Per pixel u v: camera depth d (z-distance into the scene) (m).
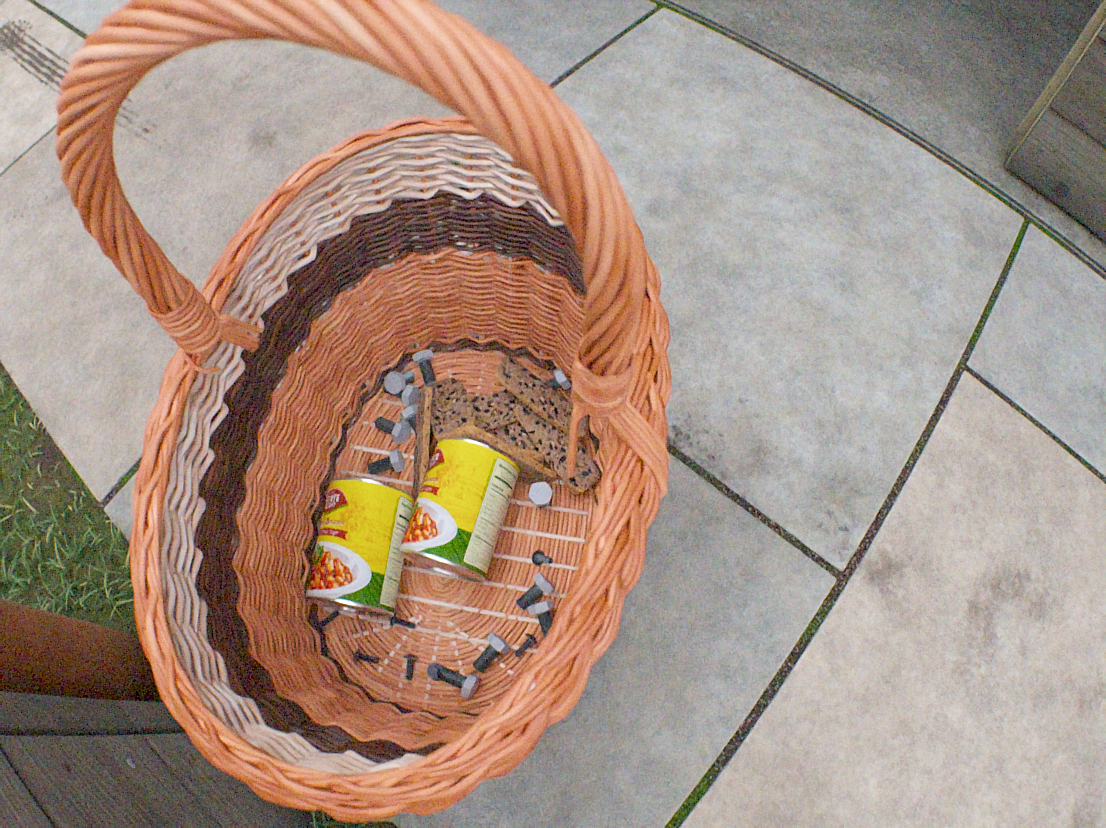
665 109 0.830
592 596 0.311
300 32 0.151
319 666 0.509
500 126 0.171
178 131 0.827
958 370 0.689
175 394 0.350
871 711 0.552
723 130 0.817
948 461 0.645
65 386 0.673
